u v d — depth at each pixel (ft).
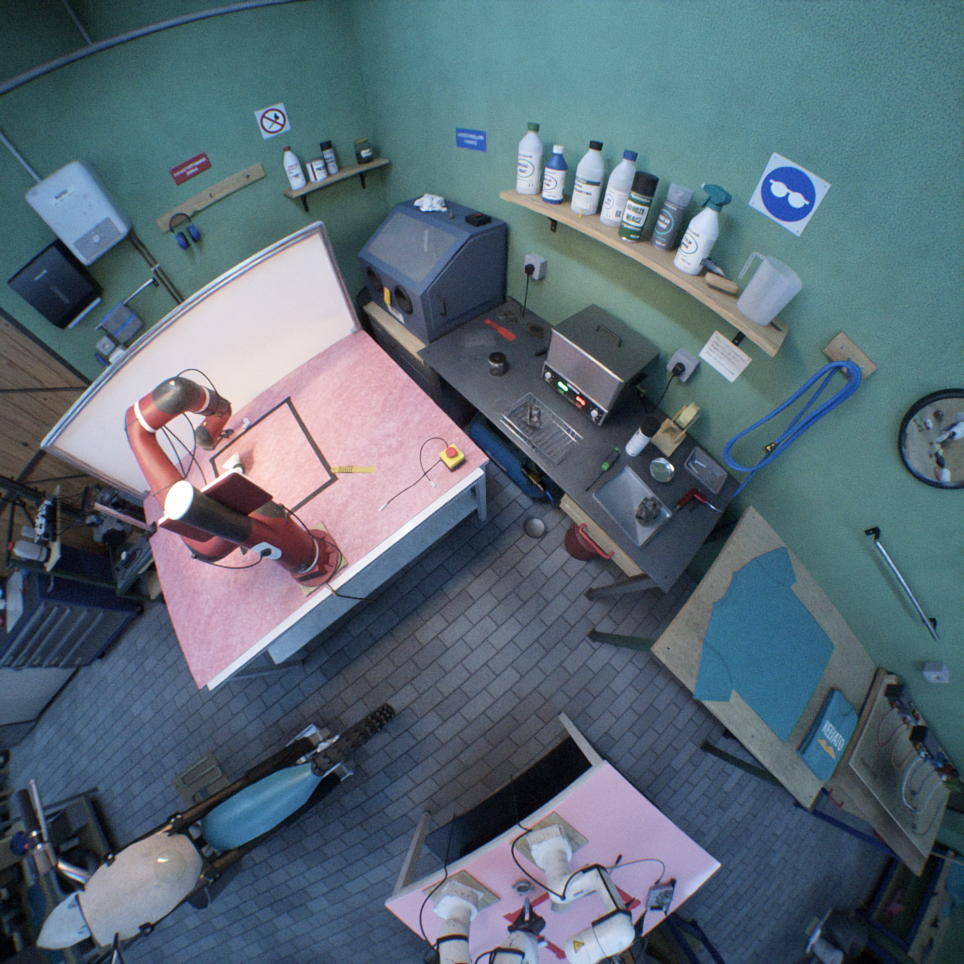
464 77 2.232
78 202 1.370
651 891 1.824
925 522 1.562
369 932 2.637
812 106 0.756
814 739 2.212
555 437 3.861
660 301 3.048
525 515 6.473
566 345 3.376
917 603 1.661
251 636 3.002
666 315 3.110
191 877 1.003
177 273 3.522
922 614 1.612
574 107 1.952
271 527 2.494
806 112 0.811
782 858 2.899
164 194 2.434
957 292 0.719
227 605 3.123
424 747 4.651
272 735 4.480
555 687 5.147
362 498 3.735
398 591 5.824
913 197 0.656
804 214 1.342
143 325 3.580
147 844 0.973
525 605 5.764
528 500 6.599
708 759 4.347
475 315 4.821
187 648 2.836
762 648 2.893
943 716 1.526
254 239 4.200
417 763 4.524
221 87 1.809
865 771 1.801
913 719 1.793
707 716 4.750
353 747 2.959
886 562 2.109
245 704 4.674
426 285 3.771
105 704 3.942
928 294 0.898
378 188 5.059
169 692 4.480
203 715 4.415
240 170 3.048
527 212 3.457
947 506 1.312
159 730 4.029
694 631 3.051
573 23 1.198
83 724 3.507
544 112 2.175
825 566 2.972
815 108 0.752
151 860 0.877
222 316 3.112
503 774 4.466
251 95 2.172
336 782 3.094
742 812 3.673
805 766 2.157
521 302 4.867
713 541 4.757
